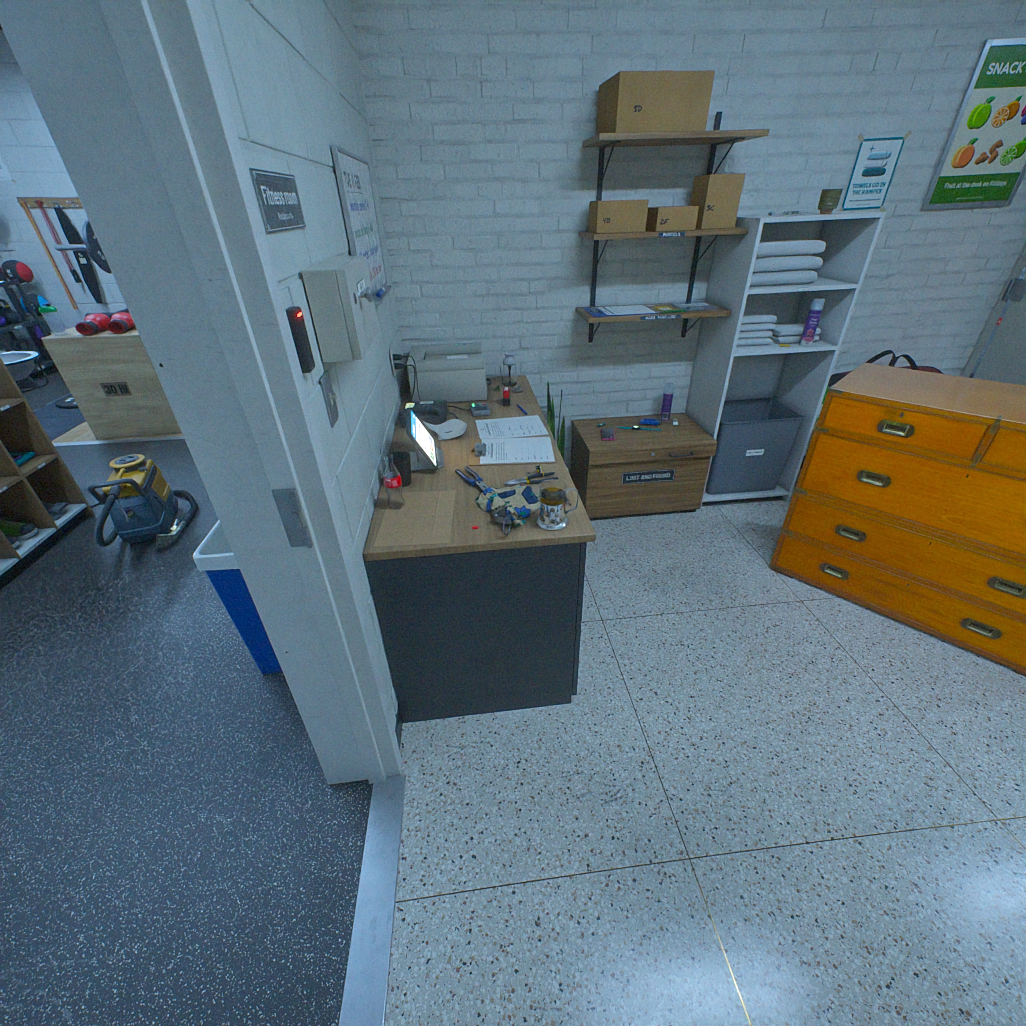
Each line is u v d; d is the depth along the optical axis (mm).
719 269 2441
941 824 1428
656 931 1229
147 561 2557
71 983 1184
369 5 1901
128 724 1753
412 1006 1128
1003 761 1582
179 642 2074
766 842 1391
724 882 1312
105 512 2369
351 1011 1121
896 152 2361
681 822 1436
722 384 2491
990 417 1626
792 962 1180
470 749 1636
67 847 1427
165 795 1539
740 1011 1113
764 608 2170
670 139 2002
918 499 1852
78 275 5587
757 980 1154
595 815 1455
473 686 1664
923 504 1848
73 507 2865
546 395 2791
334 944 1222
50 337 3524
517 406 2263
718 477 2809
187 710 1793
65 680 1925
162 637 2101
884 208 2483
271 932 1246
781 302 2658
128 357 3646
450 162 2177
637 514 2840
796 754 1604
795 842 1390
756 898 1283
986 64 2222
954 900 1280
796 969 1170
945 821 1435
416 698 1662
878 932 1226
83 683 1910
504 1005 1125
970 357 2971
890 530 1958
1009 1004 1125
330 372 1169
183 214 727
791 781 1532
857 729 1676
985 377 2924
